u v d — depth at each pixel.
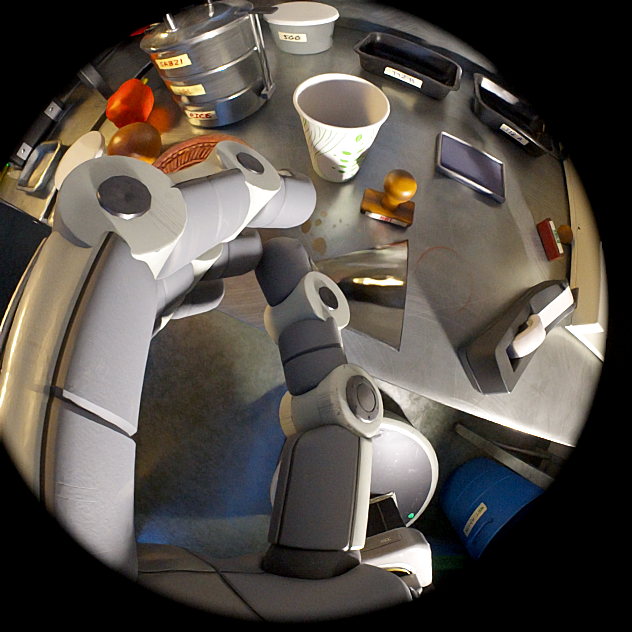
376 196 0.274
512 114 0.281
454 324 0.271
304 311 0.109
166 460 1.132
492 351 0.207
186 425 1.141
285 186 0.080
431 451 0.806
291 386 0.104
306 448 0.082
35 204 0.345
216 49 0.182
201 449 1.126
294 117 0.309
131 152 0.259
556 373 0.248
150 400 1.165
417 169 0.290
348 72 0.313
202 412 1.141
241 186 0.062
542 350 0.255
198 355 1.166
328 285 0.121
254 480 1.094
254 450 1.108
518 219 0.273
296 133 0.306
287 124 0.309
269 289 0.119
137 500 1.121
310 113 0.235
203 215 0.051
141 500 1.120
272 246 0.119
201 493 1.104
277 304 0.119
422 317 0.275
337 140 0.205
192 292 0.117
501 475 0.744
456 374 0.265
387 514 0.684
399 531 0.384
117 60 0.380
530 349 0.203
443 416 1.054
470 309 0.271
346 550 0.059
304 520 0.064
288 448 0.088
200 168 0.059
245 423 1.123
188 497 1.106
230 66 0.213
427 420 1.060
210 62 0.197
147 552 0.050
